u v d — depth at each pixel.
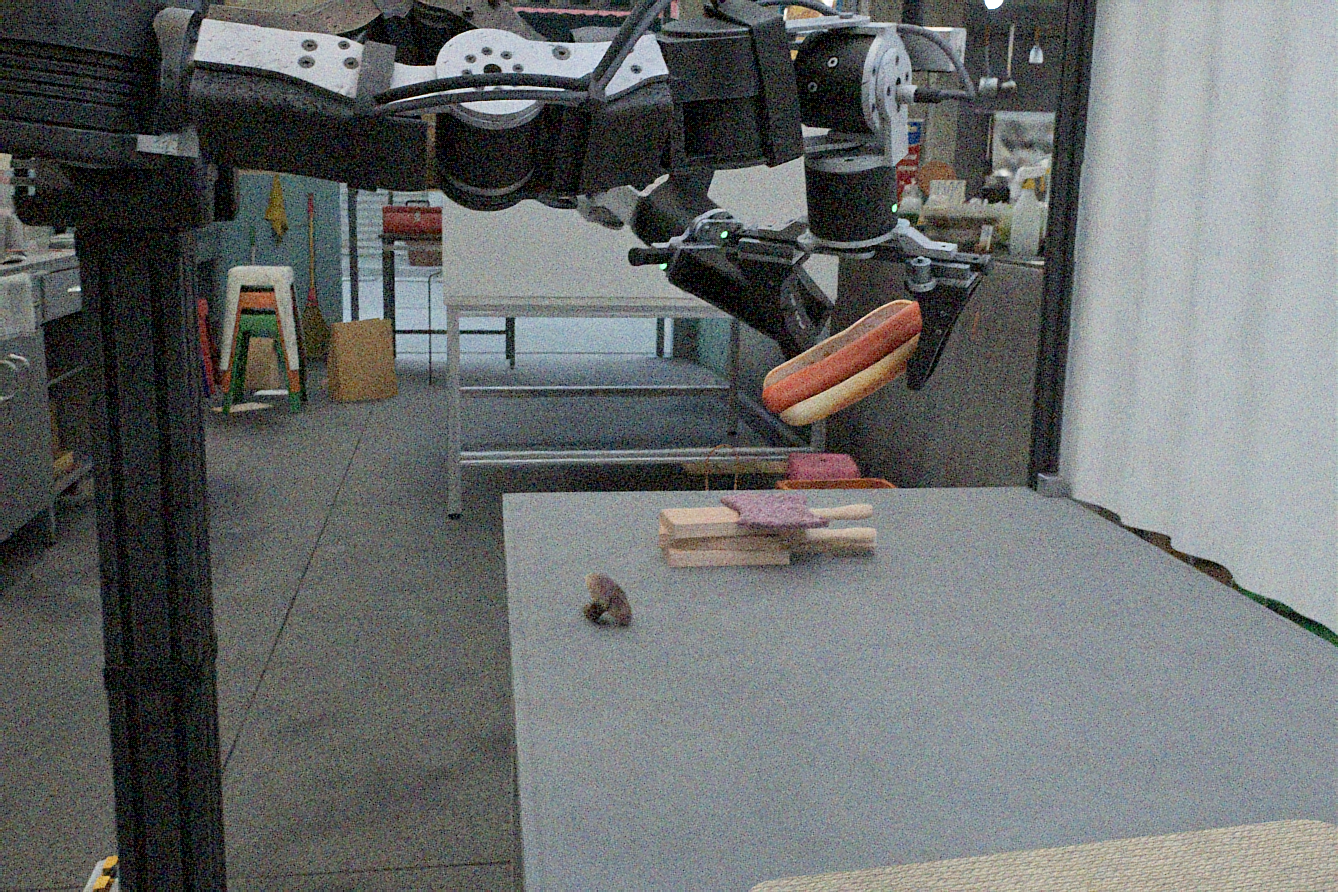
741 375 6.506
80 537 4.027
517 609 1.246
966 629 1.217
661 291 4.287
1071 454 1.760
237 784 2.429
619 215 0.955
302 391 6.499
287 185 7.809
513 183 0.725
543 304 4.236
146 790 0.888
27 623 3.260
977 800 0.879
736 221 0.939
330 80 0.665
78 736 2.619
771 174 4.273
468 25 1.010
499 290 4.197
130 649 0.877
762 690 1.061
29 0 0.624
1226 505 1.436
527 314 4.243
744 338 6.523
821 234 0.807
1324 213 1.248
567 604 1.264
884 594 1.316
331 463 5.129
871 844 0.817
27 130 0.637
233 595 3.509
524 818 0.840
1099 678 1.103
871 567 1.408
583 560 1.410
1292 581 1.301
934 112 6.809
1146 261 1.562
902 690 1.067
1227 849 0.814
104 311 0.832
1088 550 1.493
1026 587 1.349
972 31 6.761
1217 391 1.439
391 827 2.282
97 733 2.635
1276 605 2.508
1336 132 1.229
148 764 0.885
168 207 0.778
